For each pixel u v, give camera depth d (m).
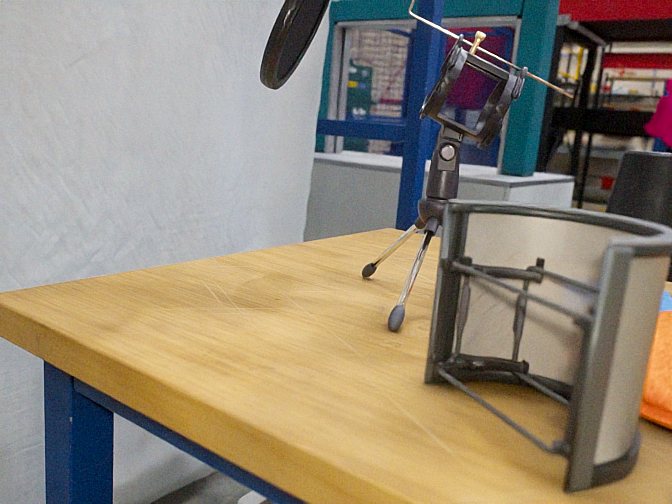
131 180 0.970
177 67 0.979
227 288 0.548
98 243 0.957
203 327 0.443
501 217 0.364
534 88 1.755
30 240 0.879
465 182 1.657
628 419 0.284
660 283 0.275
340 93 2.222
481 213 0.360
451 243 0.359
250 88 1.180
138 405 0.368
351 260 0.701
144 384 0.362
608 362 0.259
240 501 0.659
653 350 0.401
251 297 0.526
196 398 0.336
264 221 1.326
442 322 0.363
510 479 0.279
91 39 0.858
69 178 0.893
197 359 0.385
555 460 0.299
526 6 1.740
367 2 2.046
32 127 0.838
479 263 0.369
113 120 0.916
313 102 1.328
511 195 1.599
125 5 0.882
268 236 1.340
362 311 0.513
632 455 0.288
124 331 0.423
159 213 1.042
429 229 0.513
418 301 0.556
